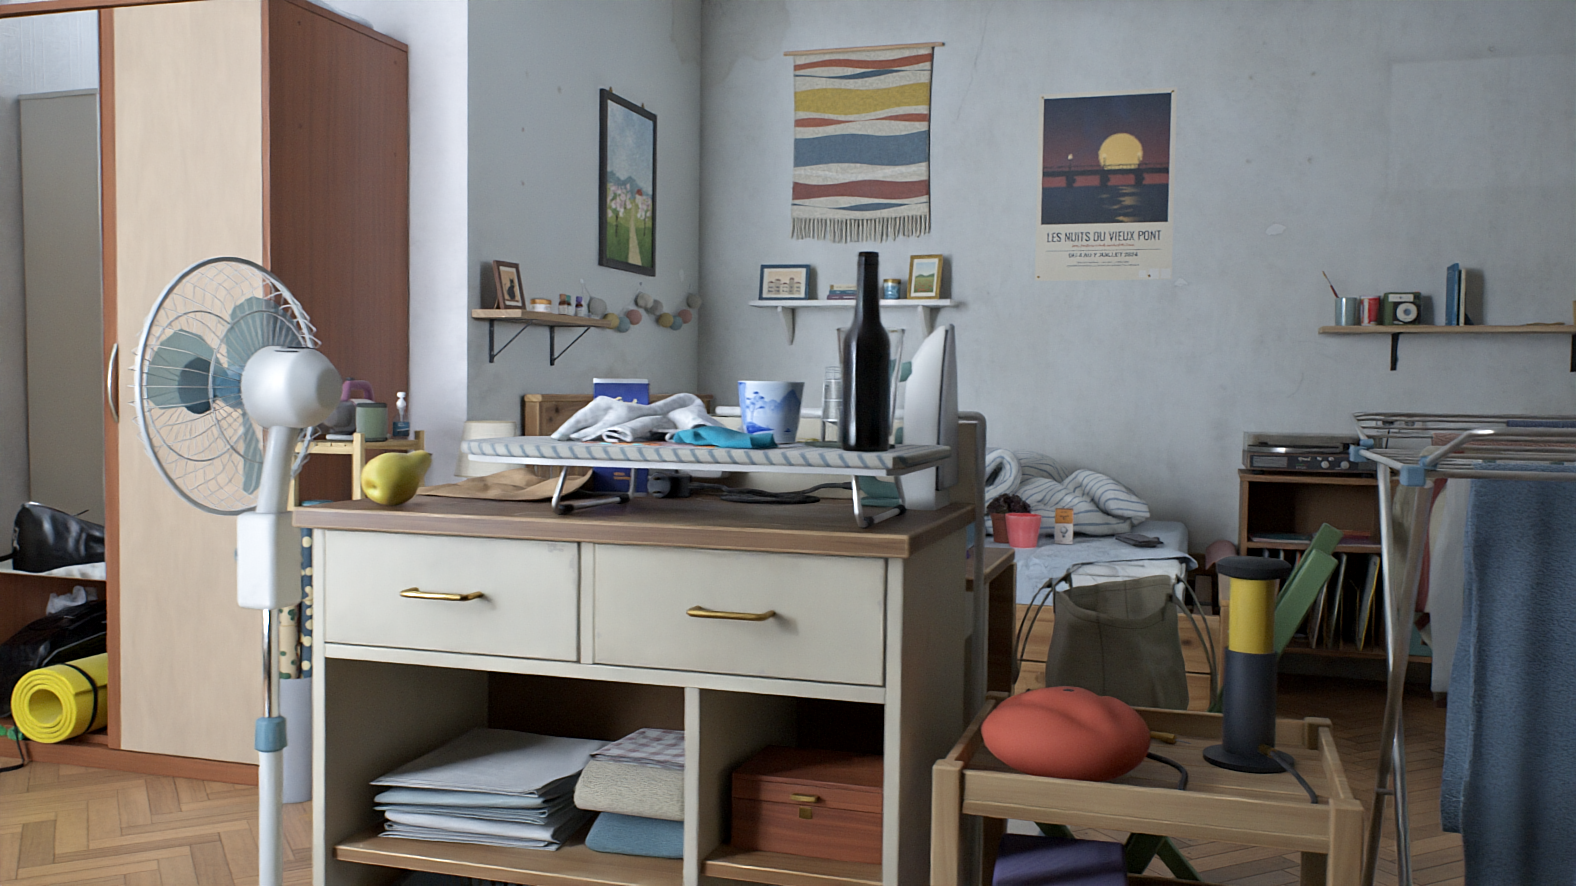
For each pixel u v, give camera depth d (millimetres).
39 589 3823
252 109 3272
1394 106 4716
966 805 1444
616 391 1931
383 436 3360
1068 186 5048
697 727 1586
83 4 3395
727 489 1886
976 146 5149
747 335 5451
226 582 3349
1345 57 4756
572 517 1619
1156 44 4941
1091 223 5029
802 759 1706
